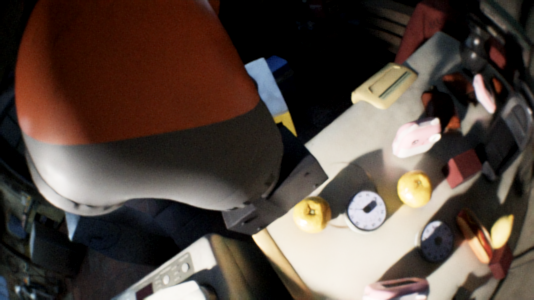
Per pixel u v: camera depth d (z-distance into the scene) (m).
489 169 0.212
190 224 1.495
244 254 0.496
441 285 0.197
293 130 0.669
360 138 0.402
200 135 0.079
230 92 0.084
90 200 0.078
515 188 0.158
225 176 0.105
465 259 0.192
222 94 0.080
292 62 2.014
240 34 1.479
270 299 0.403
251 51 1.637
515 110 0.100
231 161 0.101
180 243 1.437
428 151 0.324
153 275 0.403
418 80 0.412
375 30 1.151
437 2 0.512
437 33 0.477
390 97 0.416
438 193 0.279
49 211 2.117
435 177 0.295
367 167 0.365
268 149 0.124
